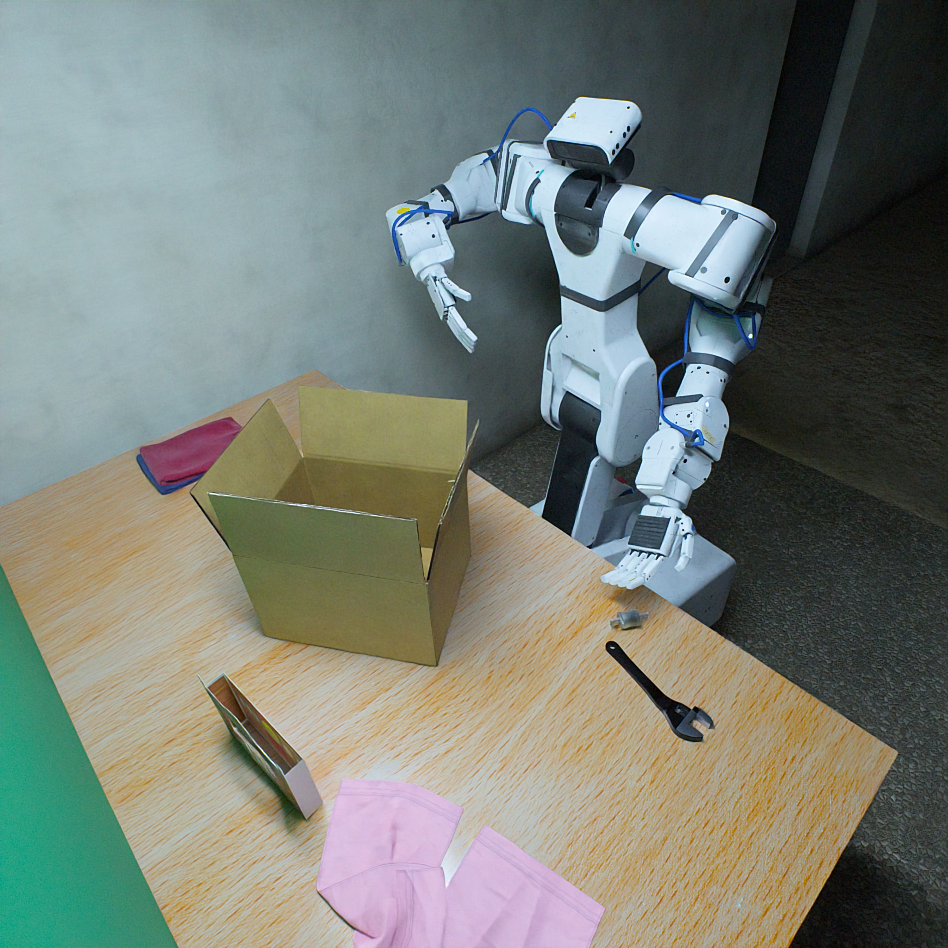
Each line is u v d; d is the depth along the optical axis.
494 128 1.909
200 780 0.879
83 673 1.019
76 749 0.861
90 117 1.210
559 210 1.075
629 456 1.341
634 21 2.109
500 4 1.725
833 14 3.246
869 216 4.746
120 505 1.338
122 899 0.628
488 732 0.923
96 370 1.433
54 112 1.168
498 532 1.241
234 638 1.065
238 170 1.451
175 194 1.381
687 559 0.962
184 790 0.869
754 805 0.830
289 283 1.673
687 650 1.019
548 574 1.154
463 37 1.694
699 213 0.930
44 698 0.860
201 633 1.075
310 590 0.947
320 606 0.968
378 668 1.012
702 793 0.845
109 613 1.113
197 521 1.292
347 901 0.746
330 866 0.788
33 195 1.204
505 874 0.775
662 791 0.849
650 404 1.287
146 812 0.846
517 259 2.246
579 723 0.929
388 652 1.011
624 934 0.724
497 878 0.772
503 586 1.135
